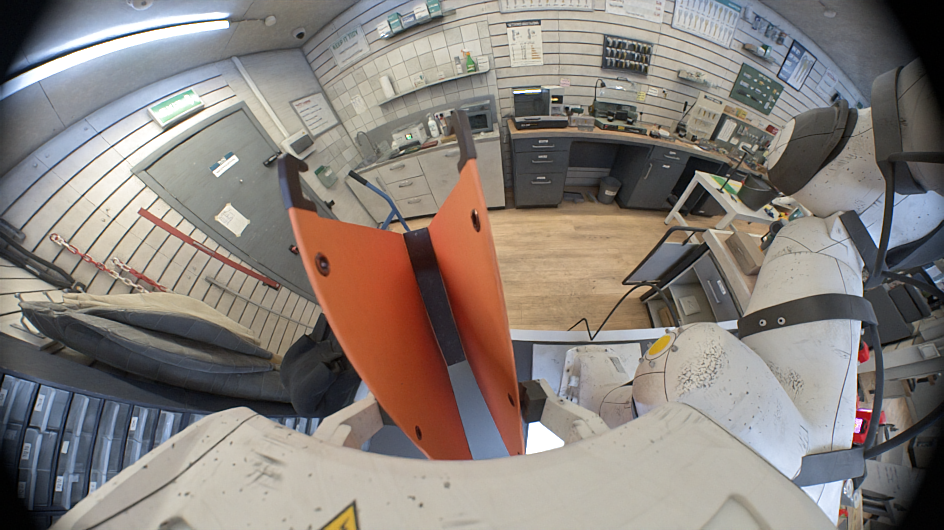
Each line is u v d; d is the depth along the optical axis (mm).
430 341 259
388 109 1444
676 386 63
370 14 600
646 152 1039
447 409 176
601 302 1216
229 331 349
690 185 953
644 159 1092
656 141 882
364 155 1927
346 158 1707
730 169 686
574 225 1679
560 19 600
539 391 74
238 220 732
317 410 404
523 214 1911
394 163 1539
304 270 1335
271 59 516
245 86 457
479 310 93
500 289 56
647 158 1053
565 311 1258
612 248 1436
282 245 1113
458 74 1105
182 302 305
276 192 1001
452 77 1102
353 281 66
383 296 103
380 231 141
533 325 1263
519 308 1360
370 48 874
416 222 2252
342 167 1676
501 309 58
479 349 138
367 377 51
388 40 836
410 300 200
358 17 600
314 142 1252
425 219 2242
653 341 342
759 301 54
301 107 985
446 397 205
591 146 1508
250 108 574
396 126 1619
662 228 1396
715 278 460
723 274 418
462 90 1284
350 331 52
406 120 1562
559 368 372
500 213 1996
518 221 1867
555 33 710
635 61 663
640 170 1188
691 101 677
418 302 271
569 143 1173
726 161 651
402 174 1650
